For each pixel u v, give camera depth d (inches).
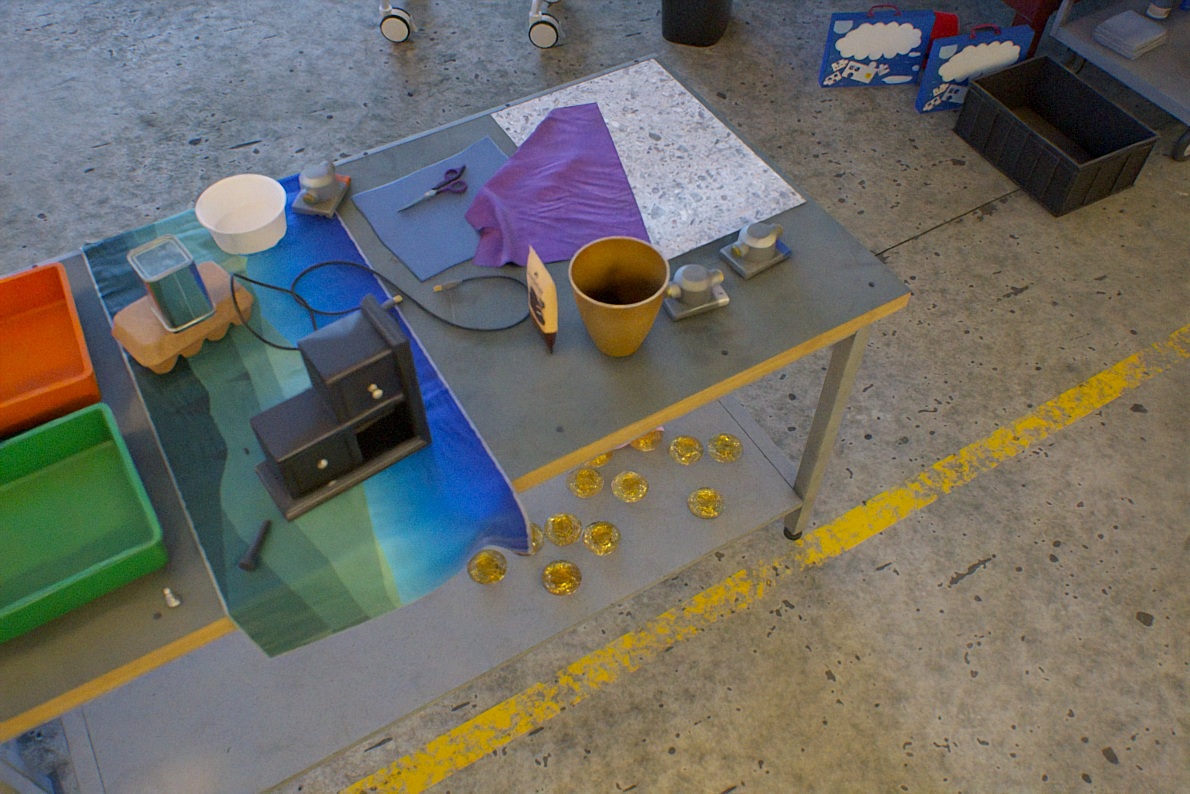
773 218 71.17
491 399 61.03
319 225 70.31
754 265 67.37
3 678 50.02
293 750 73.59
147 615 52.15
